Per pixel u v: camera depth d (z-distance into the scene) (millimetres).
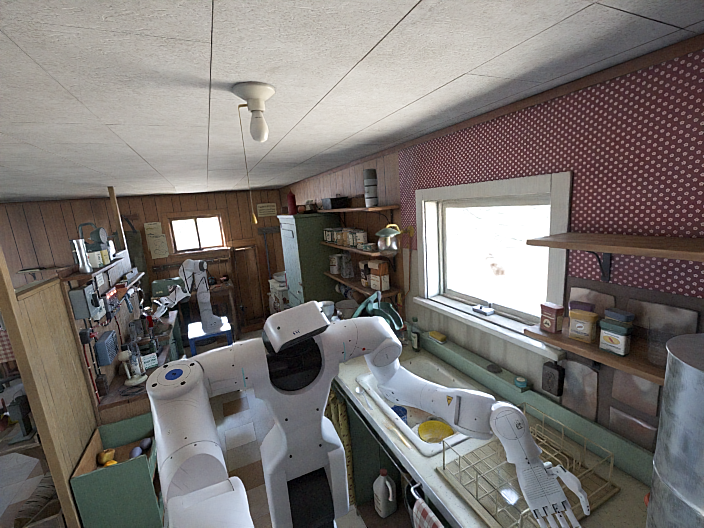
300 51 675
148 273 4440
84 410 1678
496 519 872
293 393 717
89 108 913
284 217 3011
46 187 2627
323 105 1052
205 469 485
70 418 1527
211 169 2337
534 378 1298
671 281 861
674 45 779
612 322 856
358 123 1326
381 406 1421
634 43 764
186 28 562
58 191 2994
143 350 2484
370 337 762
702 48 740
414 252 1934
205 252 4703
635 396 969
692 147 786
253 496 2057
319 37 626
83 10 493
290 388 712
